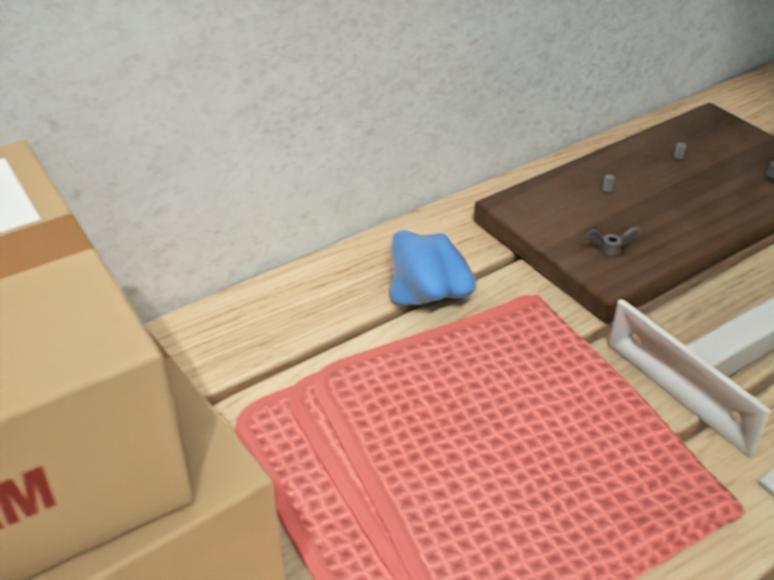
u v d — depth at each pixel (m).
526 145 0.665
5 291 0.300
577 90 0.665
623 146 0.651
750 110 0.720
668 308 0.550
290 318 0.544
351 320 0.543
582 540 0.419
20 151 0.361
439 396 0.486
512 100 0.632
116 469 0.295
